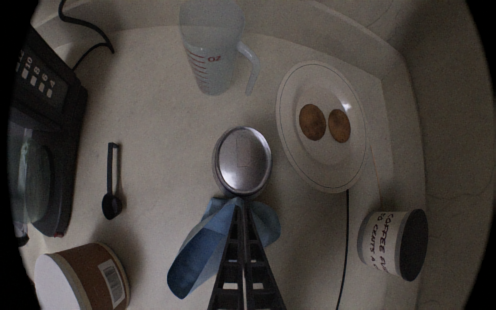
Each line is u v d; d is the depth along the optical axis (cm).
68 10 17.0
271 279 8.6
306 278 26.8
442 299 13.8
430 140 24.6
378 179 33.0
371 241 25.4
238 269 9.0
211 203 24.8
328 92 33.7
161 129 27.0
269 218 23.9
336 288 27.3
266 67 32.5
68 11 17.2
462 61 13.9
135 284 21.3
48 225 15.3
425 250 18.4
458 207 15.7
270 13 28.7
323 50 35.6
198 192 26.4
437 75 21.3
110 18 24.4
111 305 14.4
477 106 11.7
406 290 23.1
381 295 28.5
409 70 29.9
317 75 32.6
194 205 26.0
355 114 32.9
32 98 9.8
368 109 36.2
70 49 25.0
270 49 33.6
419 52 25.7
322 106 32.7
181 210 25.4
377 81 39.2
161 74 28.6
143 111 26.8
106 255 18.7
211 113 29.0
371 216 29.0
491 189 8.3
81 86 21.8
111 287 15.9
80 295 9.8
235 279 9.7
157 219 24.4
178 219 25.1
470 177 13.5
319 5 26.0
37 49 8.8
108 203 22.0
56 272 8.5
